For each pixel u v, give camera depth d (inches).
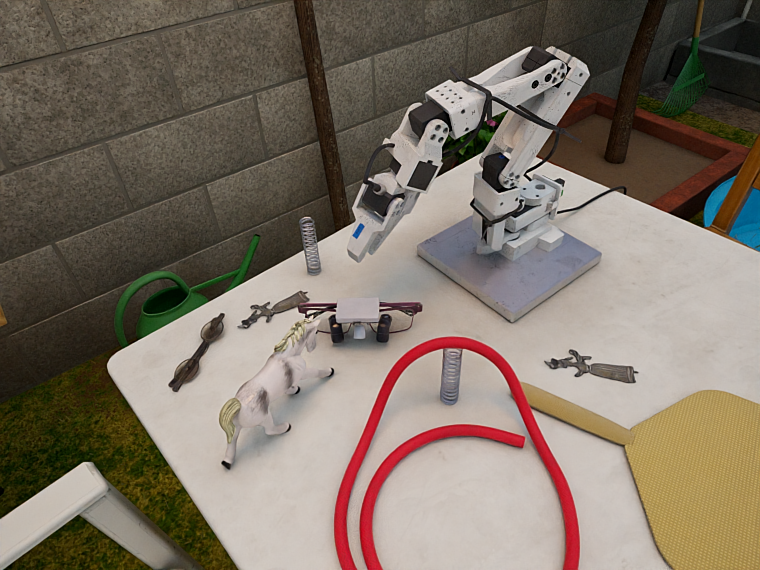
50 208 50.23
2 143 45.17
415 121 20.68
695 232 29.38
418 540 17.99
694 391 21.88
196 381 23.21
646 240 29.04
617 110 78.29
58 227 51.59
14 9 41.05
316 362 23.73
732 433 20.21
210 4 49.51
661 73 109.25
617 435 20.21
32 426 55.34
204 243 62.80
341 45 60.21
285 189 65.95
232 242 65.22
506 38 76.00
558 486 18.81
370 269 28.15
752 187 43.98
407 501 18.98
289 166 64.51
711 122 97.34
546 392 21.71
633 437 20.15
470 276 26.37
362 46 61.98
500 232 25.48
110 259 56.61
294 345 20.02
